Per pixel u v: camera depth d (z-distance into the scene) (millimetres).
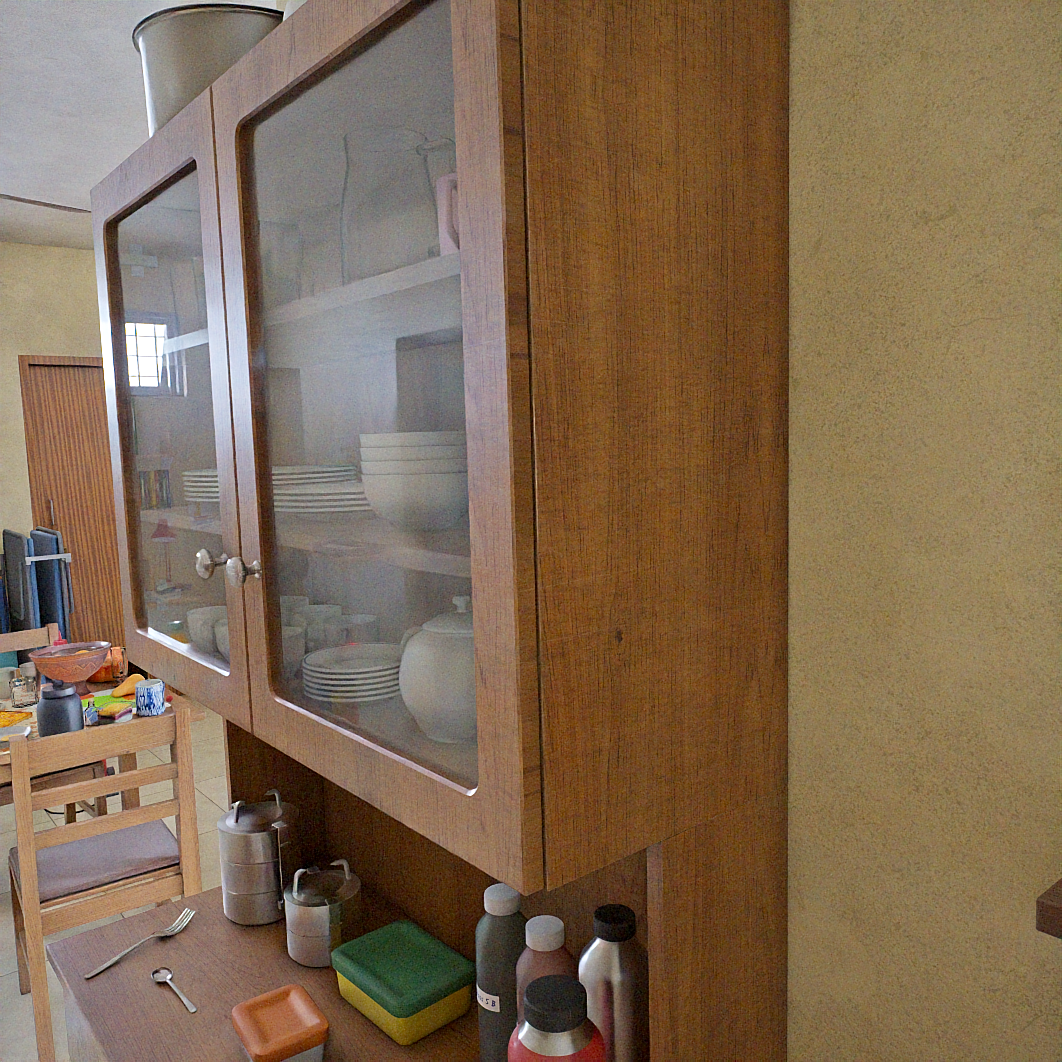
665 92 691
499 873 679
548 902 1150
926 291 715
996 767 707
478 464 652
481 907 1271
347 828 1577
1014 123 654
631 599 704
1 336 5014
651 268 694
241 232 937
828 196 773
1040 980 696
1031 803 689
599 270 660
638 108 674
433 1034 1153
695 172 719
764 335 789
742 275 764
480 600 665
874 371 755
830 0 755
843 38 750
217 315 1005
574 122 636
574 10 629
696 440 741
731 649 788
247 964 1320
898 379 740
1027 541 674
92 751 2366
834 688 813
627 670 707
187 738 2499
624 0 658
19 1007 2638
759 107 764
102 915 2453
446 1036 1149
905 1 707
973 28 670
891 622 764
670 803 750
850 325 768
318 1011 1123
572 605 665
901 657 760
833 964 840
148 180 1139
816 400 800
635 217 680
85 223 4644
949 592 723
